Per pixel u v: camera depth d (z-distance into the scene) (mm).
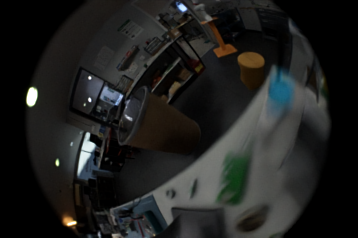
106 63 1025
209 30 1344
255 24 631
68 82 627
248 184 118
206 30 1403
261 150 127
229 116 1029
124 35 850
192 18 1621
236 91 1050
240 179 133
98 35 562
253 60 589
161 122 693
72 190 955
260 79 704
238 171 143
